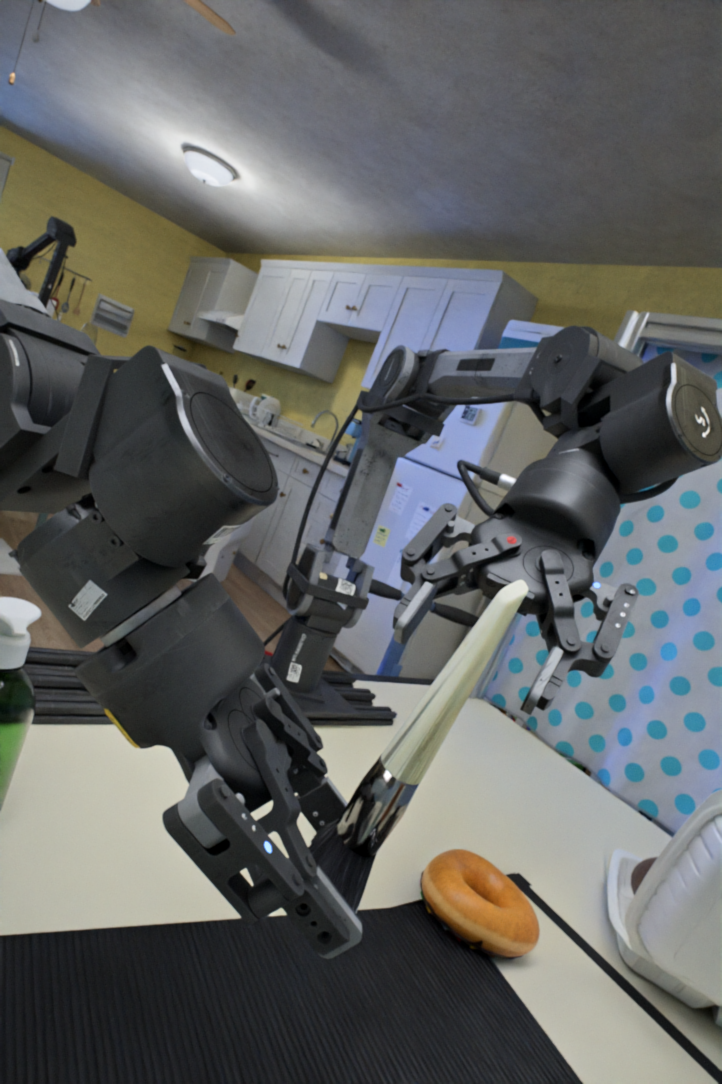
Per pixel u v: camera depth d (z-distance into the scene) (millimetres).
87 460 260
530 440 2840
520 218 3096
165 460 240
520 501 421
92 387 260
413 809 701
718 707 904
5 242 5539
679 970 504
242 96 3006
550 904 628
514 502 425
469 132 2528
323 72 2525
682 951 498
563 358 483
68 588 266
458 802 756
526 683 1141
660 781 939
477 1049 428
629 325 1051
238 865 244
